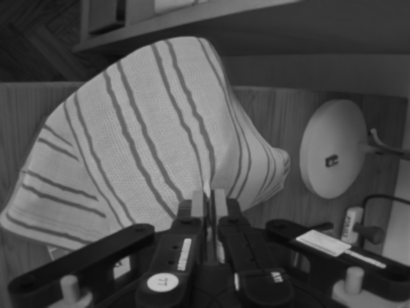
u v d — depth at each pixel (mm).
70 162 234
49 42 871
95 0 770
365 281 98
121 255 116
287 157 277
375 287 95
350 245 113
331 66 667
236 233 116
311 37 441
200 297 91
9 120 217
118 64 209
